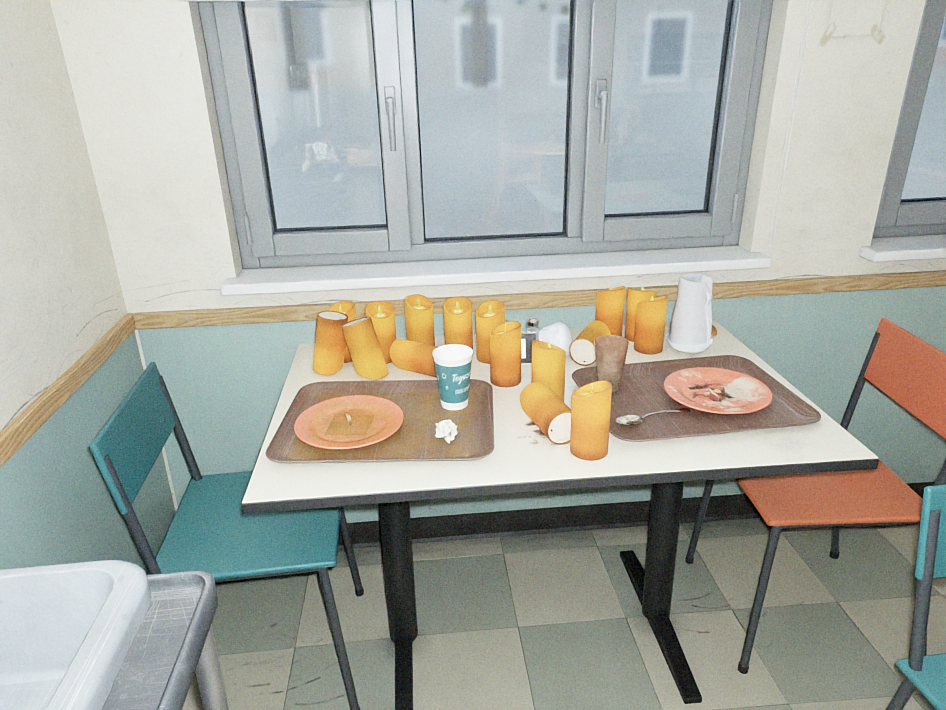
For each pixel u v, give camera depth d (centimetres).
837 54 182.1
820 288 205.2
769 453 136.8
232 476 185.2
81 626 81.8
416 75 184.2
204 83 172.4
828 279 204.3
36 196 149.7
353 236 194.0
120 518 178.4
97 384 169.7
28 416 137.9
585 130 190.8
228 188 188.2
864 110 188.3
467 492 129.3
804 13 177.5
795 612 198.6
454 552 224.4
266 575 154.0
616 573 214.0
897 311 211.8
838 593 205.1
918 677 123.4
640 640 190.1
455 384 151.9
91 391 166.5
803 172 193.3
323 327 169.4
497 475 131.6
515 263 196.5
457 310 180.0
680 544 225.8
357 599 206.4
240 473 186.4
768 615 197.6
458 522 228.1
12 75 144.2
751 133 195.3
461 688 177.2
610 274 192.3
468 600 204.9
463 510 225.9
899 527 232.2
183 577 94.9
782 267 203.8
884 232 210.5
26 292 143.6
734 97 188.9
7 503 131.9
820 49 181.2
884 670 180.6
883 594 204.6
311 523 165.8
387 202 191.2
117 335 179.5
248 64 176.3
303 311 193.5
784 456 135.7
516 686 177.3
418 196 193.5
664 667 181.9
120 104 171.2
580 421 132.9
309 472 134.2
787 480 177.8
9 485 132.8
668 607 190.7
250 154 183.2
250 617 201.2
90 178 174.9
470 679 179.6
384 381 166.3
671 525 179.2
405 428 148.3
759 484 176.4
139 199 180.1
